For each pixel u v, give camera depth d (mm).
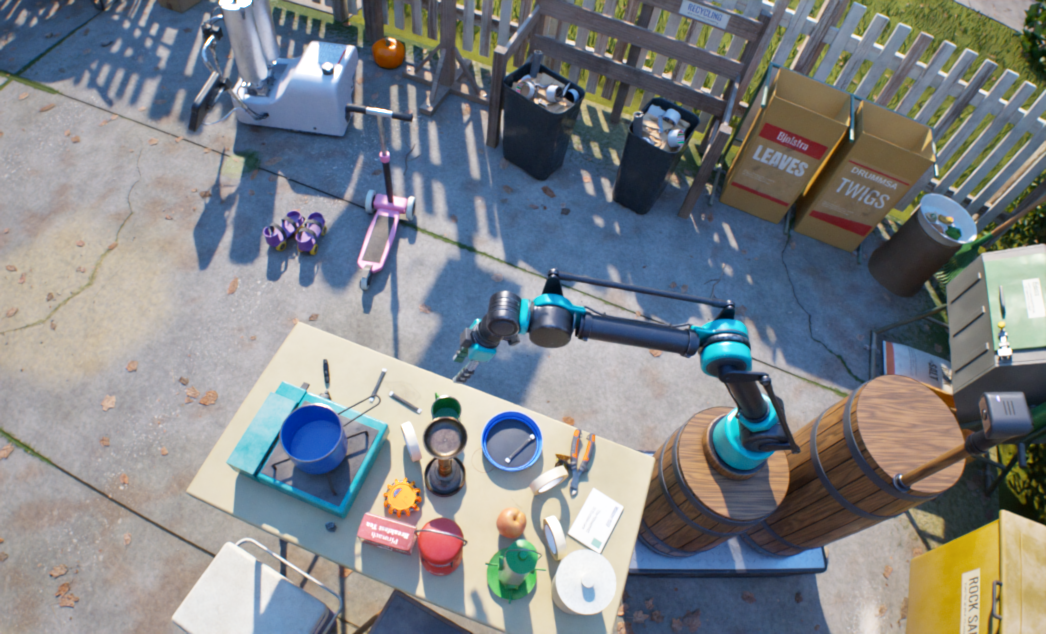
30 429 2173
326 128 3214
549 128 2970
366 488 1573
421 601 2078
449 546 1332
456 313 2760
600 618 1474
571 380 2650
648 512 1970
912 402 1606
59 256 2623
